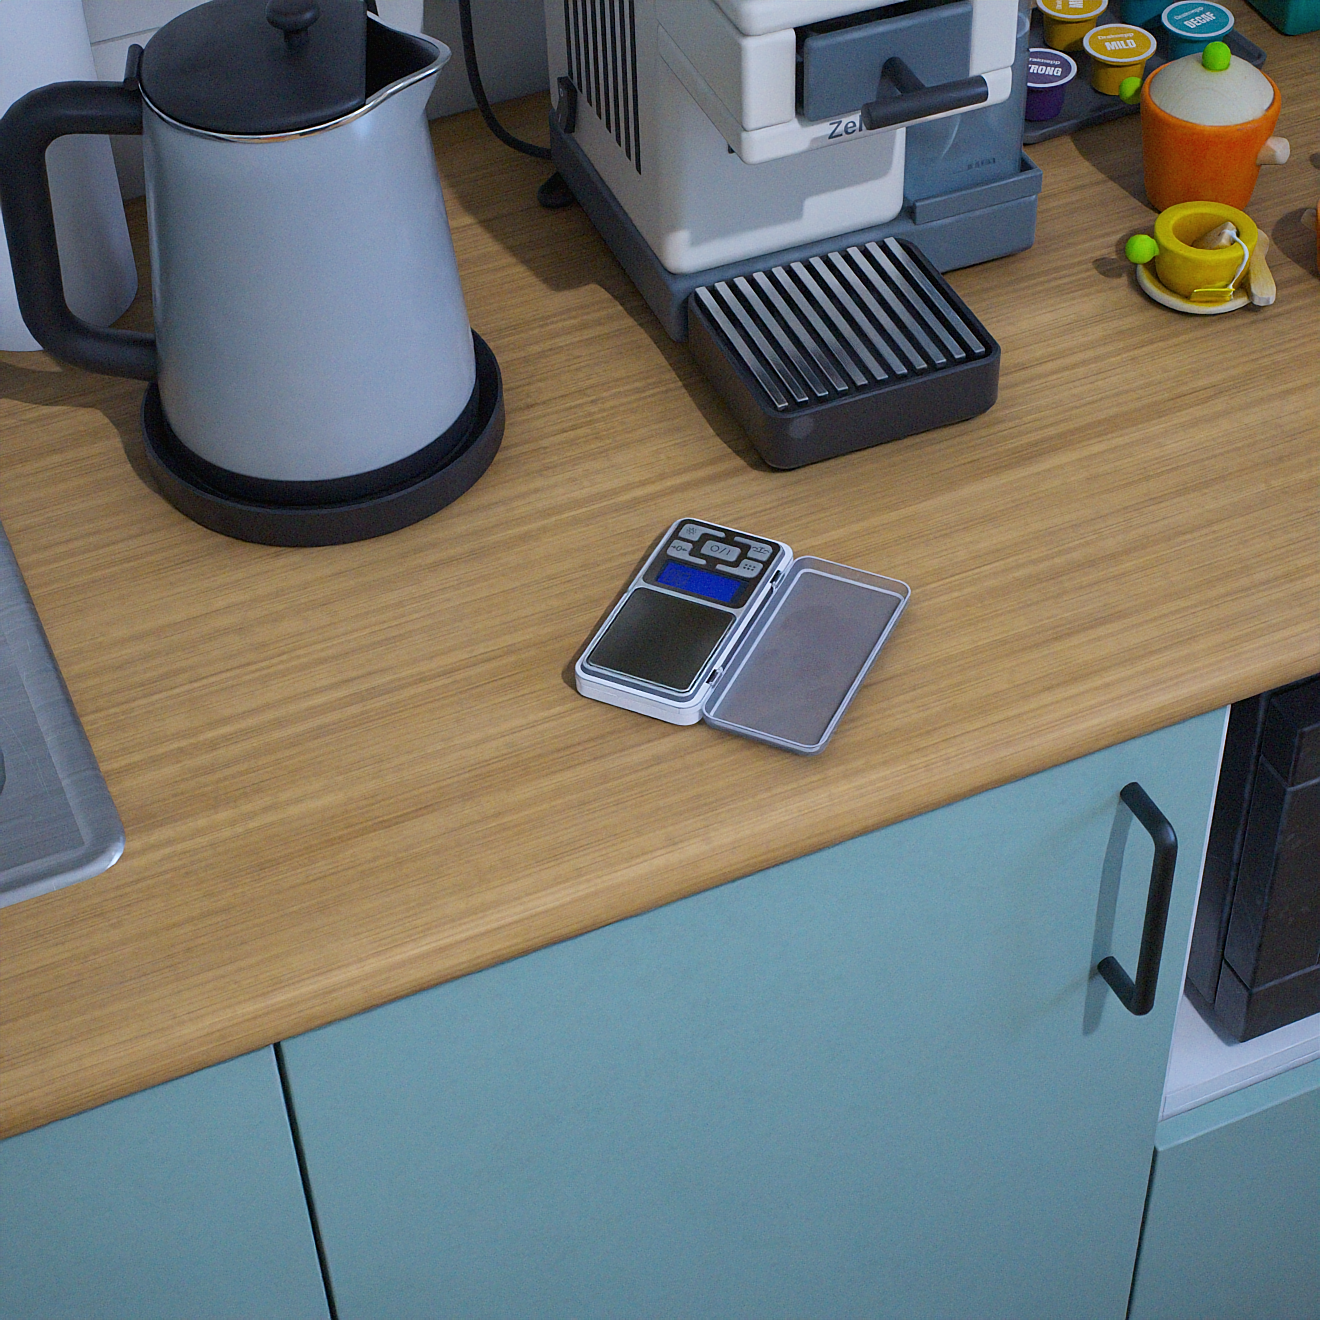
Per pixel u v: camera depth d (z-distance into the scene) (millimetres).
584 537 1266
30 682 1202
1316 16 1563
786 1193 1351
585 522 1274
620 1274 1335
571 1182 1265
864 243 1362
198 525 1283
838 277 1363
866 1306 1459
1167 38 1572
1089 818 1249
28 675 1205
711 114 1201
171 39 1187
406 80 1172
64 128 1190
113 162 1380
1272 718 1340
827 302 1319
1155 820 1226
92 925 1099
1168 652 1195
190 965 1082
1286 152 1404
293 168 1155
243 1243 1190
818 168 1324
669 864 1118
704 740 1165
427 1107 1182
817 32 1185
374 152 1172
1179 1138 1488
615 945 1163
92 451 1327
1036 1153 1428
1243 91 1386
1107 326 1373
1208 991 1509
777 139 1175
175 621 1233
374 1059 1145
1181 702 1186
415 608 1234
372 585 1247
